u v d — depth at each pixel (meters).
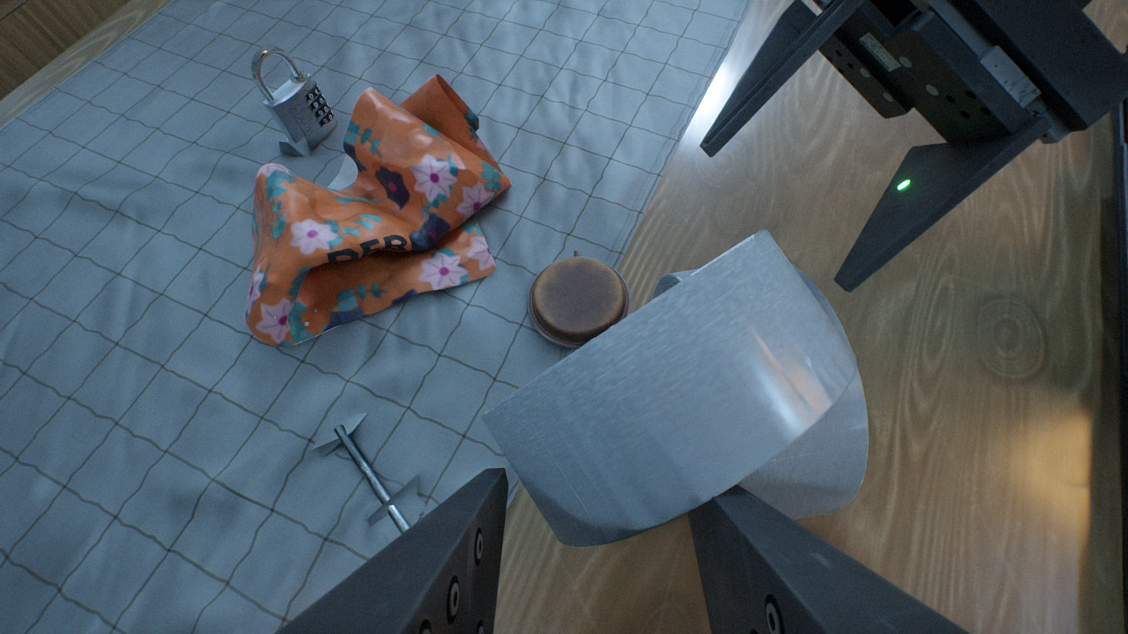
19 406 0.314
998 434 0.289
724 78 0.426
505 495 0.159
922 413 0.296
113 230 0.373
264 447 0.293
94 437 0.304
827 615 0.070
